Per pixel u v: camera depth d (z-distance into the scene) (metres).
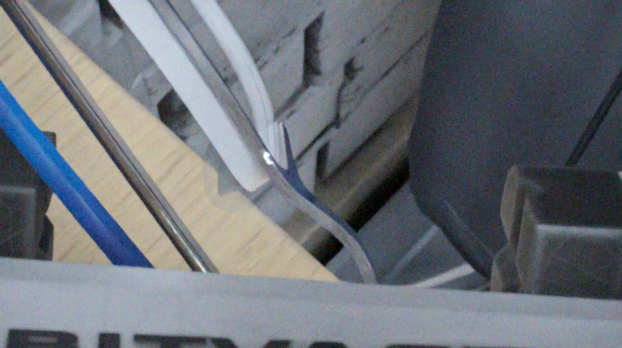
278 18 0.806
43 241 0.157
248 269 0.433
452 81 0.704
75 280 0.106
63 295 0.103
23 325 0.099
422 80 0.775
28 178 0.144
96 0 0.625
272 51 0.832
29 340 0.098
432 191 0.818
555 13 0.587
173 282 0.107
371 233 1.186
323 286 0.109
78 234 0.435
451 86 0.708
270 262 0.434
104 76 0.449
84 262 0.433
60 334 0.098
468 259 0.839
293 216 1.147
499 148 0.715
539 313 0.107
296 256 0.434
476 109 0.704
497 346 0.102
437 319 0.105
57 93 0.447
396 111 1.171
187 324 0.101
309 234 1.145
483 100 0.692
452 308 0.107
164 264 0.433
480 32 0.643
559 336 0.104
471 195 0.780
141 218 0.437
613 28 0.565
